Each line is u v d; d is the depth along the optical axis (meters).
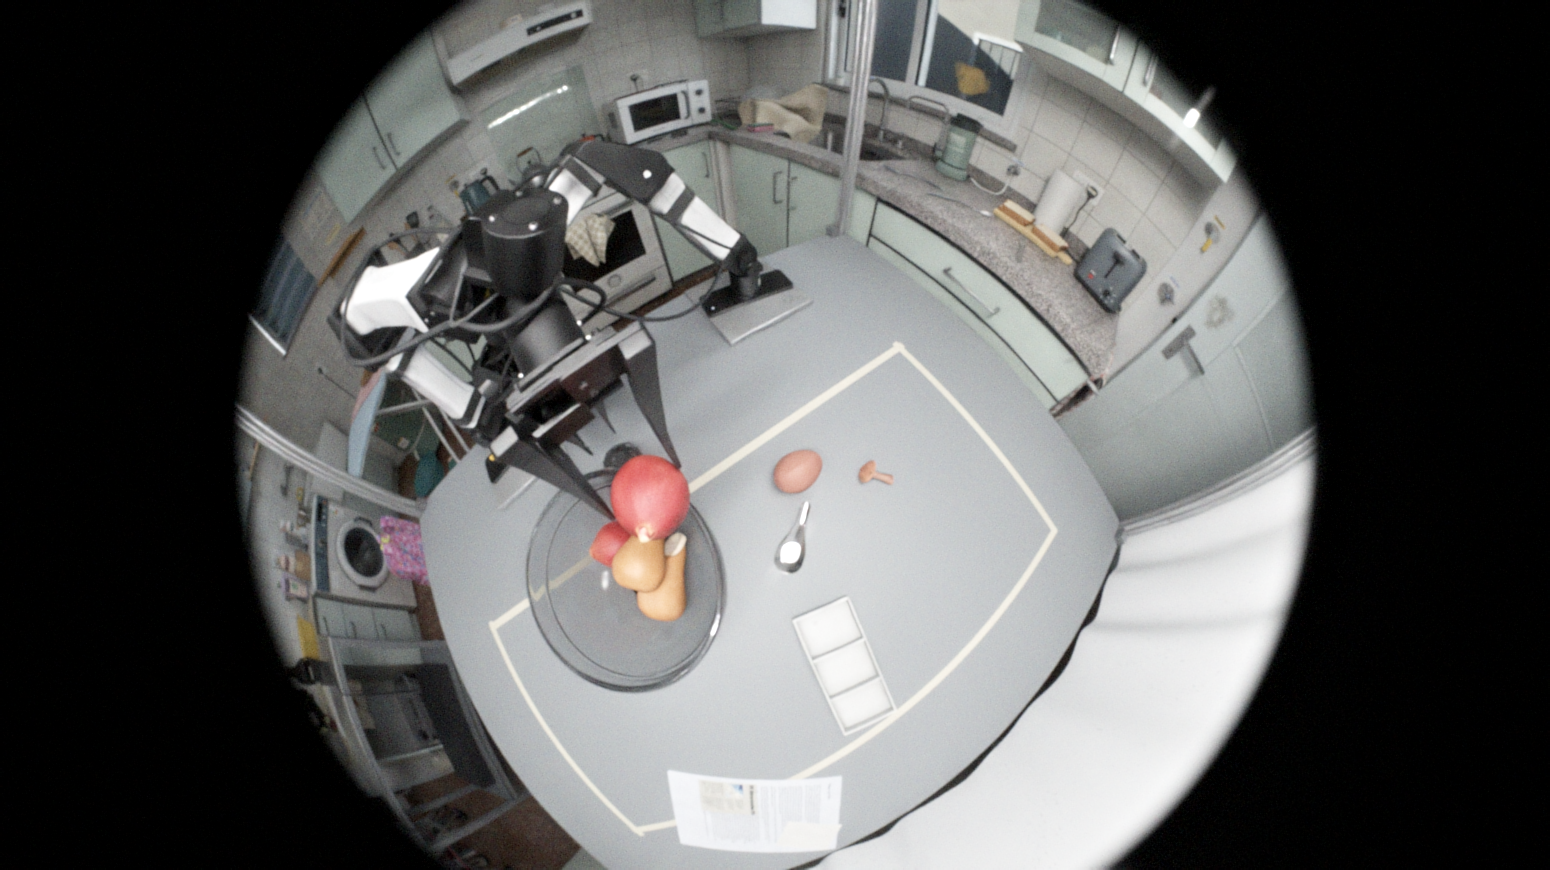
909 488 0.470
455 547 0.411
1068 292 0.455
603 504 0.221
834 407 0.526
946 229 0.542
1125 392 0.580
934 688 0.340
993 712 0.305
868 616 0.396
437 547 0.405
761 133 0.819
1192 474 0.360
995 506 0.452
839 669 0.362
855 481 0.476
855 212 0.749
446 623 0.338
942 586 0.407
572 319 0.181
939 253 0.623
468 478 0.474
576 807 0.209
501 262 0.111
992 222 0.551
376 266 0.095
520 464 0.146
